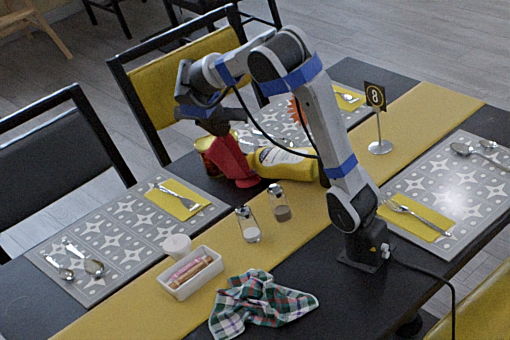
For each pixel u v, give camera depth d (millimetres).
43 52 3736
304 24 3635
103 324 1111
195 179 1390
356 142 1423
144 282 1175
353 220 1038
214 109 1140
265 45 875
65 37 3856
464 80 3018
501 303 1427
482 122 1430
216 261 1144
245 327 1074
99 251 1245
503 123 1418
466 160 1329
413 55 3243
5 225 1512
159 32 3721
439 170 1314
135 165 2801
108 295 1163
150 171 2756
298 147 1427
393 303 1078
